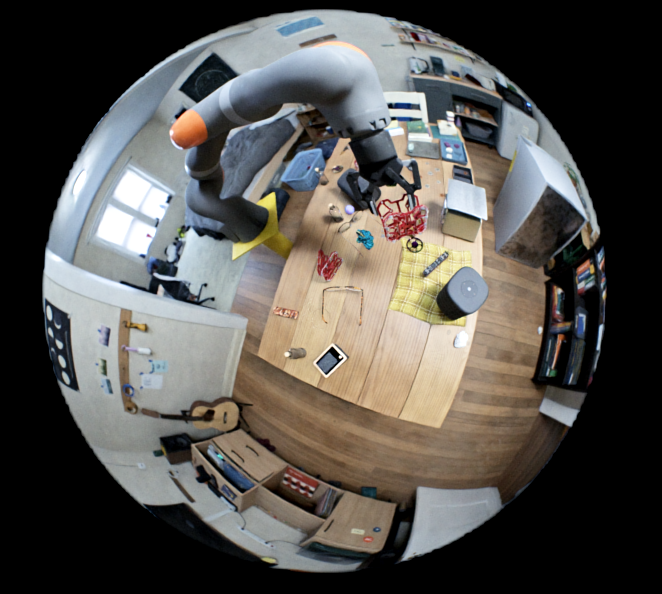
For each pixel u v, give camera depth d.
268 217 0.903
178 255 2.976
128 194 1.870
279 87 0.126
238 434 1.282
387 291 0.574
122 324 0.662
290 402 1.375
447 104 0.829
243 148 1.790
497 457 0.500
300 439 1.247
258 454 1.112
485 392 0.804
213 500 0.549
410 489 0.742
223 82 1.110
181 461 0.750
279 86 0.125
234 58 0.645
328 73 0.101
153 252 2.864
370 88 0.133
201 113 0.187
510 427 0.570
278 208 1.833
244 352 1.696
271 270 1.791
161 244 3.007
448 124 0.547
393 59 0.654
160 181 2.431
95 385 0.349
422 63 0.545
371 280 0.604
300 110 1.663
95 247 1.410
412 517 0.543
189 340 1.208
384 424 1.048
